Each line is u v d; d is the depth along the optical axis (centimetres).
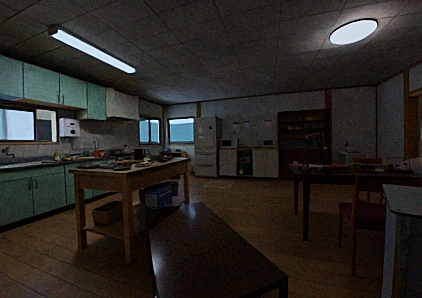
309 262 153.3
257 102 539.4
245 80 404.6
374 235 191.0
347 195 334.2
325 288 124.5
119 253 172.4
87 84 338.7
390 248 66.4
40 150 293.0
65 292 124.4
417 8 174.8
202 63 311.8
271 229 214.9
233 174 511.1
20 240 193.6
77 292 124.8
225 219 246.6
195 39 237.0
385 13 184.9
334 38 225.7
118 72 340.2
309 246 177.0
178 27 210.6
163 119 653.2
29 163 269.8
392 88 378.8
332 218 238.6
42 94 267.2
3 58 222.8
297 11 185.6
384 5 173.3
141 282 135.2
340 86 455.9
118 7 174.7
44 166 253.8
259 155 484.7
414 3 168.2
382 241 178.6
